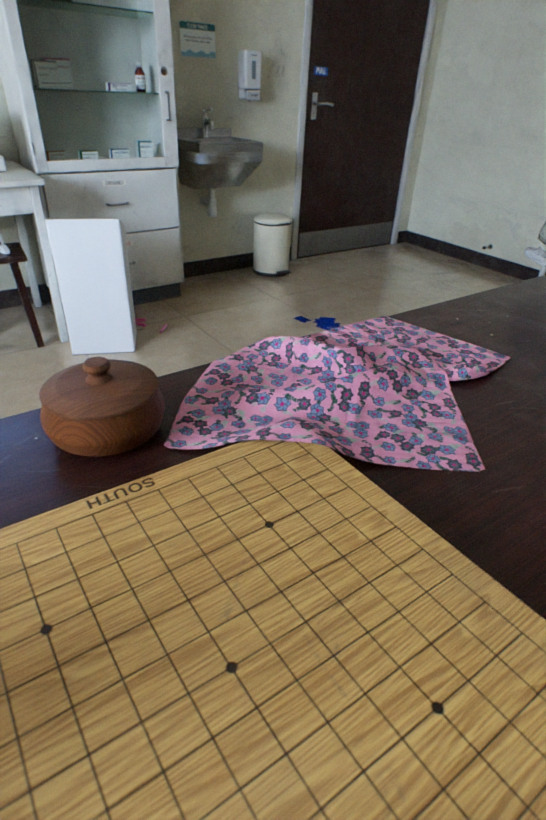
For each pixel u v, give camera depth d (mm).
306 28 2947
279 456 523
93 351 2320
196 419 601
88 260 2092
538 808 270
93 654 333
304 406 623
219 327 2636
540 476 540
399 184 3983
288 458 520
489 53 3304
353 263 3718
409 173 3984
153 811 262
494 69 3307
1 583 377
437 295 3202
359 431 594
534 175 3293
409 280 3436
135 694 312
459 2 3369
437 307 958
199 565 400
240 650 340
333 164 3535
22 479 502
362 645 347
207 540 422
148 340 2471
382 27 3242
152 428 538
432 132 3811
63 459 531
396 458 553
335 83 3242
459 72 3505
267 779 276
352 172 3663
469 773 283
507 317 931
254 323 2699
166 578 388
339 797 271
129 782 272
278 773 279
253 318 2756
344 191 3705
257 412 617
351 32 3136
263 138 3140
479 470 542
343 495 476
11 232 2593
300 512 455
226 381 681
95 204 2430
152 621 356
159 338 2495
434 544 428
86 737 290
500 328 884
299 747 291
